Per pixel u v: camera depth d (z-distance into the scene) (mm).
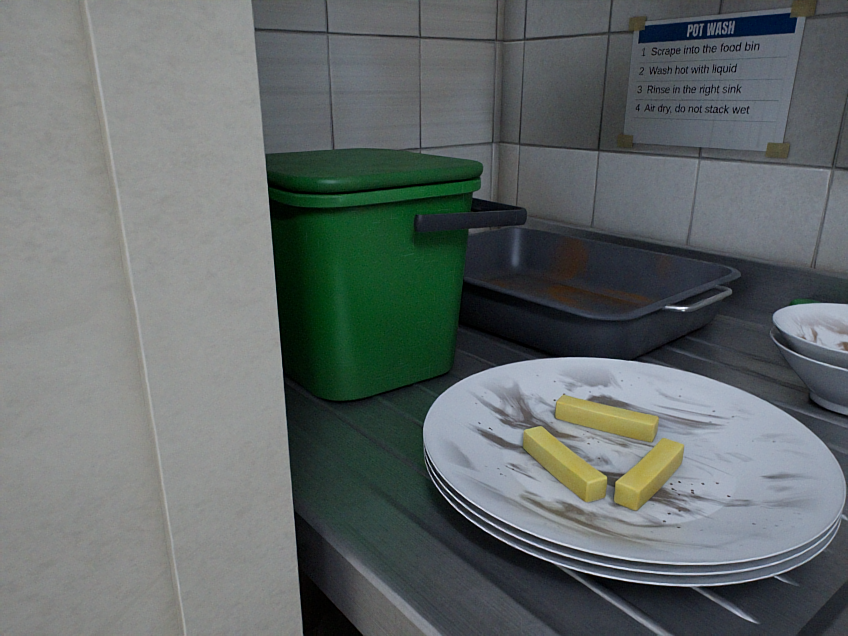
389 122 954
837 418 568
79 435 306
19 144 263
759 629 351
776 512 393
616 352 645
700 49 814
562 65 974
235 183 313
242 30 297
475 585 372
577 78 959
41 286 280
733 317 792
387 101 943
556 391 557
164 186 293
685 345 726
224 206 312
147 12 271
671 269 826
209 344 326
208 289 318
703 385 542
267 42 814
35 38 257
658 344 697
